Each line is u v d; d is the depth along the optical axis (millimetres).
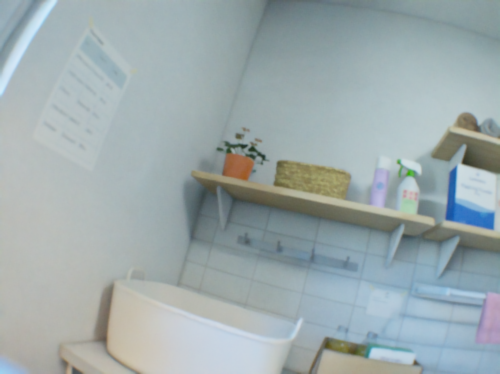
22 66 478
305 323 1131
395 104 1308
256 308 1191
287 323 955
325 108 1380
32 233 581
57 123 604
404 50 1376
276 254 1237
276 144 1384
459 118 1016
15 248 536
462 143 1011
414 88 1308
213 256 1294
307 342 1106
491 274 991
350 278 1142
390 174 1227
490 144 935
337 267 1164
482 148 983
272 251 1241
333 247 1193
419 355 982
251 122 1445
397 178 1215
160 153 1017
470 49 1292
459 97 1241
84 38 612
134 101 841
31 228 577
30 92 515
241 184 1095
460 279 1027
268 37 1577
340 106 1367
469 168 954
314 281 1171
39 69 521
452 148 1071
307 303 1152
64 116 619
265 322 987
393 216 943
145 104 890
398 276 1099
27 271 571
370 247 1158
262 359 655
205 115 1262
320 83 1424
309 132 1364
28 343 565
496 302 680
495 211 933
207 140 1323
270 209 1297
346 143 1310
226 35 1284
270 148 1385
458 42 1319
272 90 1471
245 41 1490
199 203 1363
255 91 1491
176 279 1277
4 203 500
